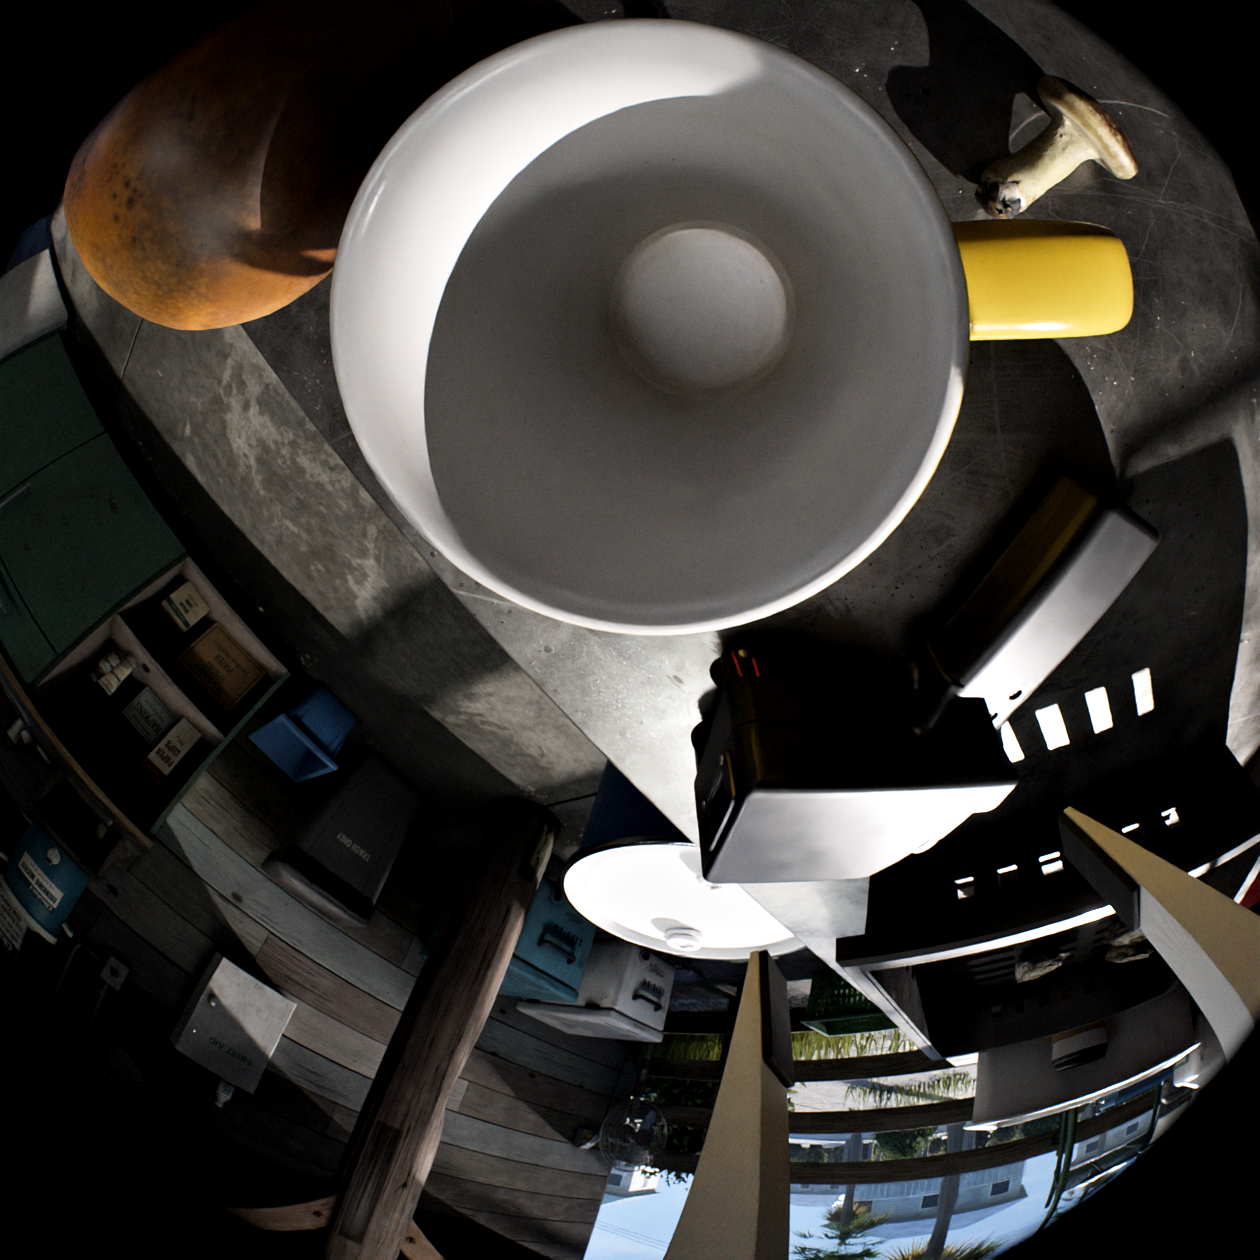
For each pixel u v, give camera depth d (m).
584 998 2.101
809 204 0.083
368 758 1.924
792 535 0.084
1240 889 0.155
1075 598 0.140
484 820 2.068
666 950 0.811
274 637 1.686
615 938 2.330
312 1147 1.133
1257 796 0.147
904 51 0.085
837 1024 2.333
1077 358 0.125
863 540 0.069
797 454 0.108
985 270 0.051
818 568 0.073
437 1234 1.161
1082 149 0.075
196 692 1.485
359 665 1.665
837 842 0.180
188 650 1.445
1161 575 0.154
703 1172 0.056
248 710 1.567
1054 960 0.306
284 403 1.149
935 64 0.085
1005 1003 0.369
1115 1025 0.325
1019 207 0.096
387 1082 1.032
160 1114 0.689
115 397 1.238
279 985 1.494
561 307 0.127
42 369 0.948
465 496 0.090
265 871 1.563
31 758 1.012
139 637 1.570
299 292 0.106
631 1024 2.011
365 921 1.560
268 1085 1.193
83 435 1.124
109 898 1.096
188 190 0.057
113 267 0.063
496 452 0.102
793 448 0.112
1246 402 0.105
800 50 0.094
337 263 0.059
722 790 0.189
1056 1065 0.306
